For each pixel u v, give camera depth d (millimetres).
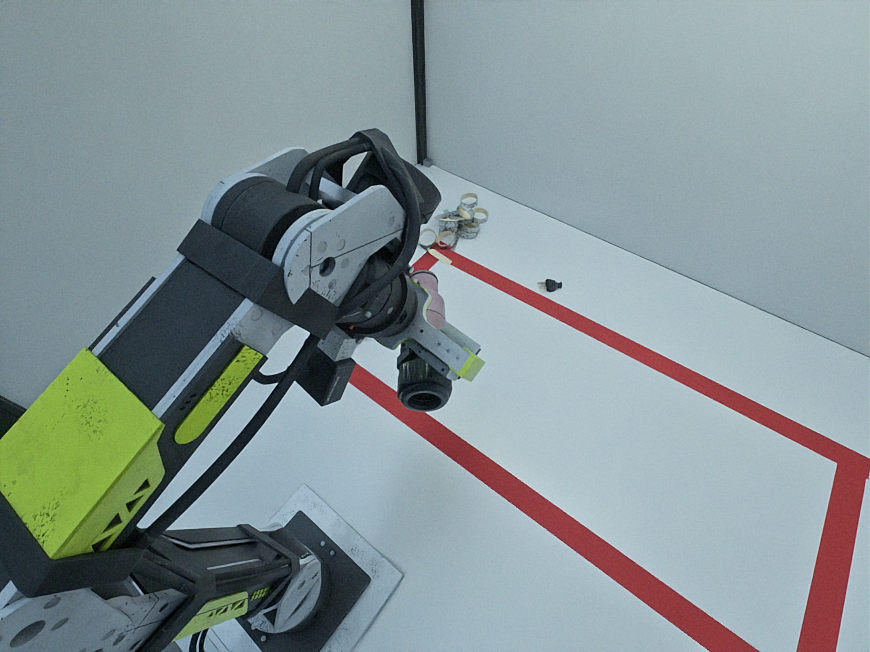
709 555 602
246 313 202
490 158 1027
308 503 640
